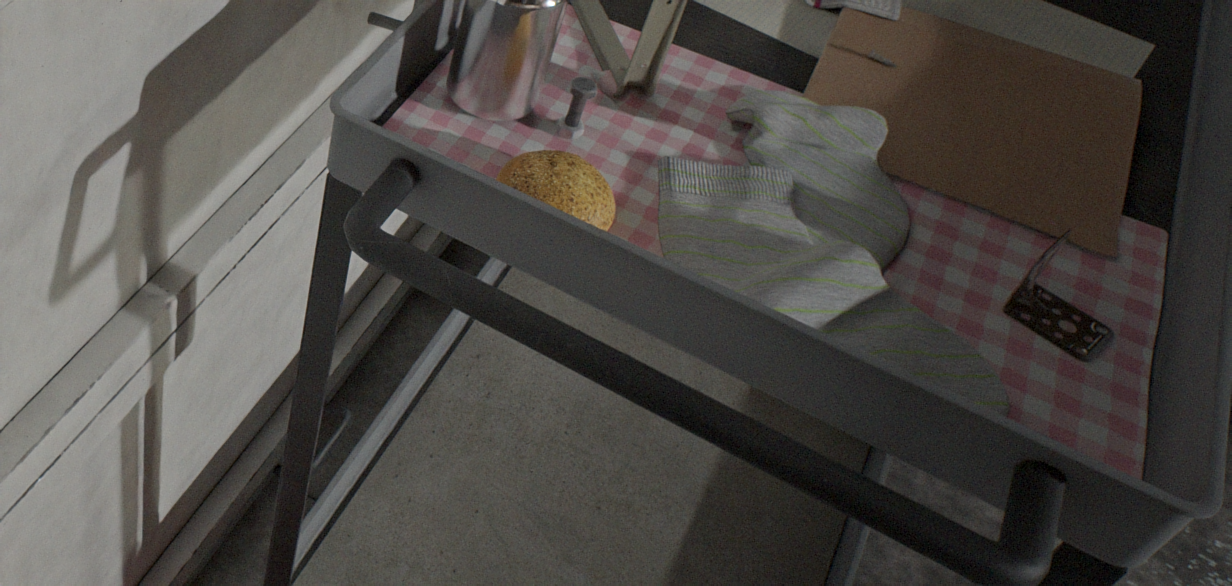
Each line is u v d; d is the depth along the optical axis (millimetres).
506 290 1584
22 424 902
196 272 1017
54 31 732
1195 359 652
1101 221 776
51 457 921
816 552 1306
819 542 1315
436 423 1427
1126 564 598
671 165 806
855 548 1250
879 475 1314
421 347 1711
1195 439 605
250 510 1516
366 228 712
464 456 1394
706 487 1365
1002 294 731
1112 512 587
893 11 932
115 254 938
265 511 1515
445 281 684
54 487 951
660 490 1362
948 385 671
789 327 641
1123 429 659
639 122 849
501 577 1282
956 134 831
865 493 582
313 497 1534
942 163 811
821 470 591
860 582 1449
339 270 863
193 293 1025
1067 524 605
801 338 645
